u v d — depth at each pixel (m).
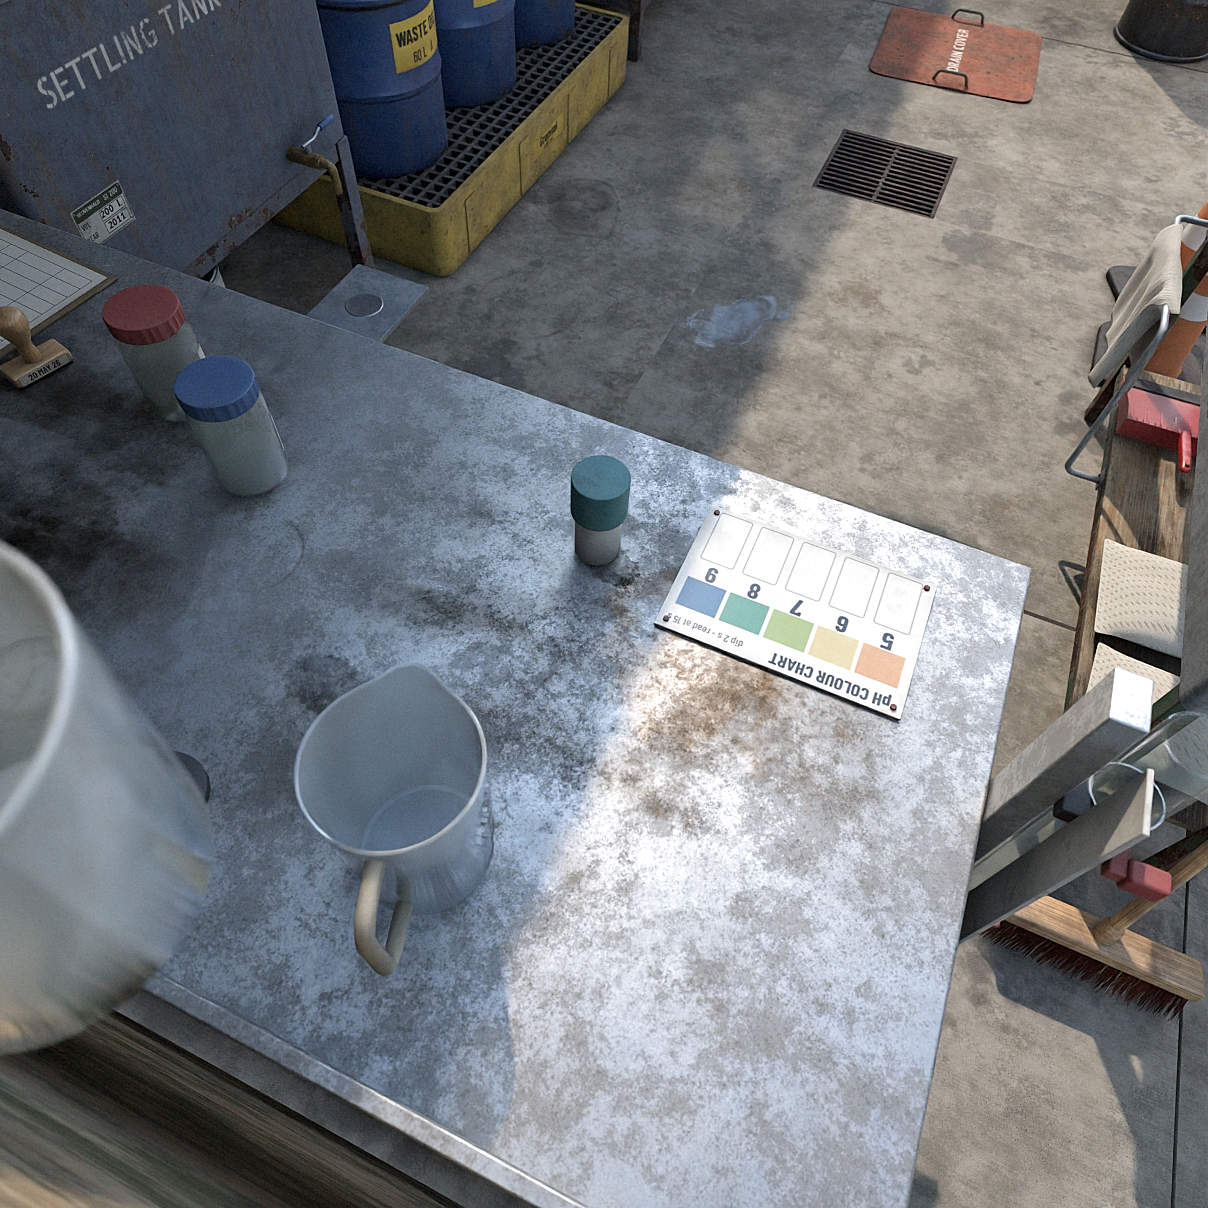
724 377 2.263
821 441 2.146
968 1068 1.378
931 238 2.649
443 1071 0.558
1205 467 1.319
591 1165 0.533
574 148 2.858
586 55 2.824
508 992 0.585
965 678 0.737
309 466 0.842
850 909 0.625
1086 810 0.595
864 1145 0.544
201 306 0.968
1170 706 1.183
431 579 0.773
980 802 0.675
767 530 0.814
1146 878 0.530
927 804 0.672
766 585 0.778
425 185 2.377
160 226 1.546
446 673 0.720
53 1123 0.447
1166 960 1.376
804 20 3.447
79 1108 0.515
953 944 0.614
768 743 0.695
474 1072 0.558
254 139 1.675
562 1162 0.533
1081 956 1.436
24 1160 0.362
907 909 0.626
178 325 0.795
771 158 2.870
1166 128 3.070
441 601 0.760
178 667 0.713
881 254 2.594
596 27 2.912
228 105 1.589
